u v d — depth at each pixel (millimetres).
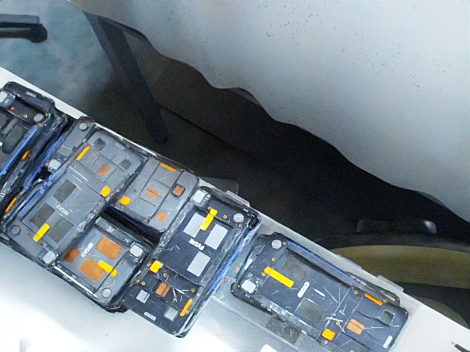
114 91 2308
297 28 977
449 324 689
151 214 728
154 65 2330
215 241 687
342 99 1074
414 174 1152
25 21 2340
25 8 2483
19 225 730
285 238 693
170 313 664
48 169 755
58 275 716
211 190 713
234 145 1924
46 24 2445
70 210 730
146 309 667
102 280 706
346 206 1820
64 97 2321
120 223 766
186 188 735
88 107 2295
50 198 738
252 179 2132
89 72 2348
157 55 2344
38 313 740
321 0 882
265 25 1008
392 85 931
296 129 1922
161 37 1312
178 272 678
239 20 1085
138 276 678
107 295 698
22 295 750
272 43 1047
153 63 2334
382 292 668
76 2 1430
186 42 1278
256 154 1906
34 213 733
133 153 748
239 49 1185
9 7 2493
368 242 1114
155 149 2208
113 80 2325
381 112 1016
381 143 1105
